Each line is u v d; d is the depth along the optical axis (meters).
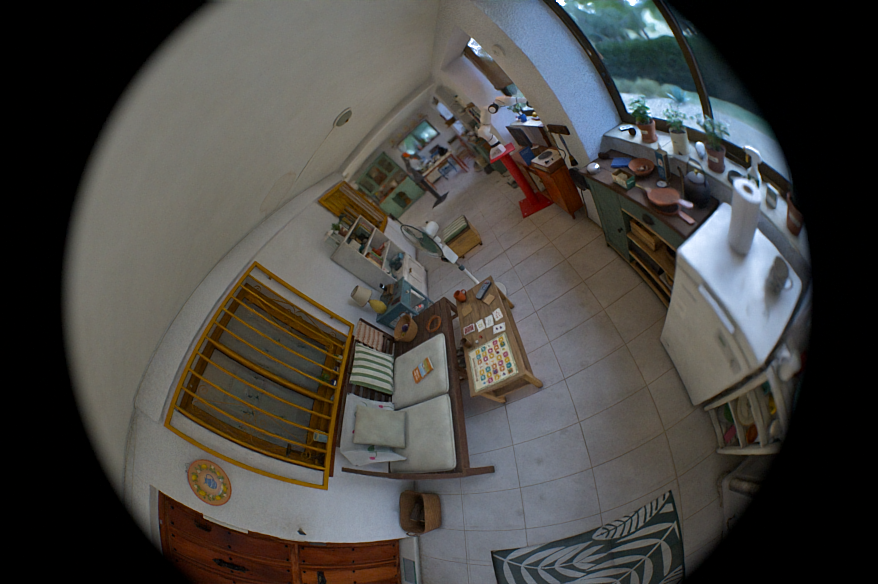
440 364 1.597
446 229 2.996
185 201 0.451
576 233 1.841
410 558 0.946
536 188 2.429
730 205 0.240
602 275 1.447
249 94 0.377
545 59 0.623
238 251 1.376
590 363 1.213
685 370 0.586
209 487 0.411
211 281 1.070
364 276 2.619
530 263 2.109
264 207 1.559
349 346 1.969
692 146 0.350
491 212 3.206
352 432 1.306
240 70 0.223
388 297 2.541
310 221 2.426
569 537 0.569
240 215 1.160
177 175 0.311
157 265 0.413
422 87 2.607
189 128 0.223
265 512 0.590
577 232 1.837
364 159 5.785
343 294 2.306
